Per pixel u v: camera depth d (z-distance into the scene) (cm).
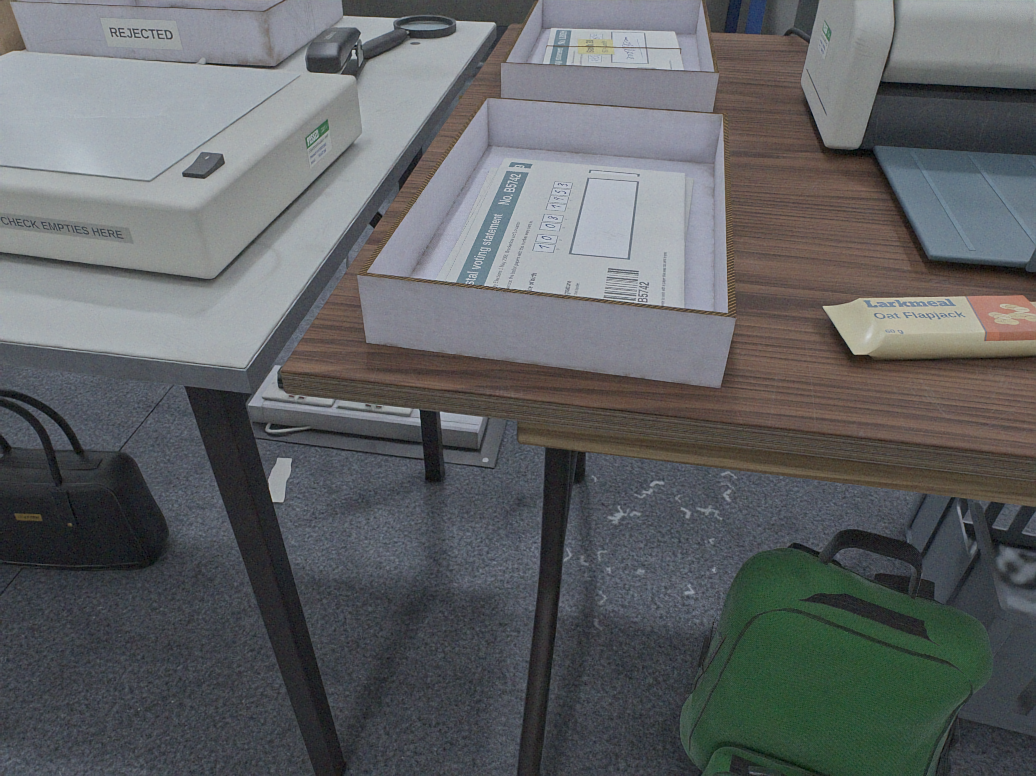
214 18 82.4
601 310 39.5
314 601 120.2
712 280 48.8
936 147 63.4
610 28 95.6
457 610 118.8
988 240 51.0
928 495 123.5
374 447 147.1
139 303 47.5
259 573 71.0
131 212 46.4
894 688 73.8
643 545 128.8
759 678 80.1
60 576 124.0
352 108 64.8
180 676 110.2
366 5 298.5
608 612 118.5
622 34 90.2
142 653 113.1
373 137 69.1
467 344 42.7
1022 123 61.1
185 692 108.3
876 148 63.6
